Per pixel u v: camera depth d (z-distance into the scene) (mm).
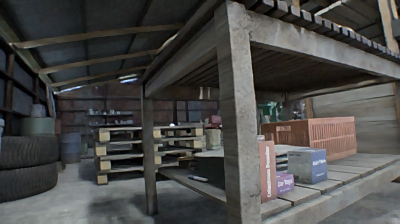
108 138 2051
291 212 547
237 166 455
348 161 1073
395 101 1444
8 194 1435
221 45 506
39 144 1696
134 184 2057
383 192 1250
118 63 7312
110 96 9127
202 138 6090
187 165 1331
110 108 9232
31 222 1096
